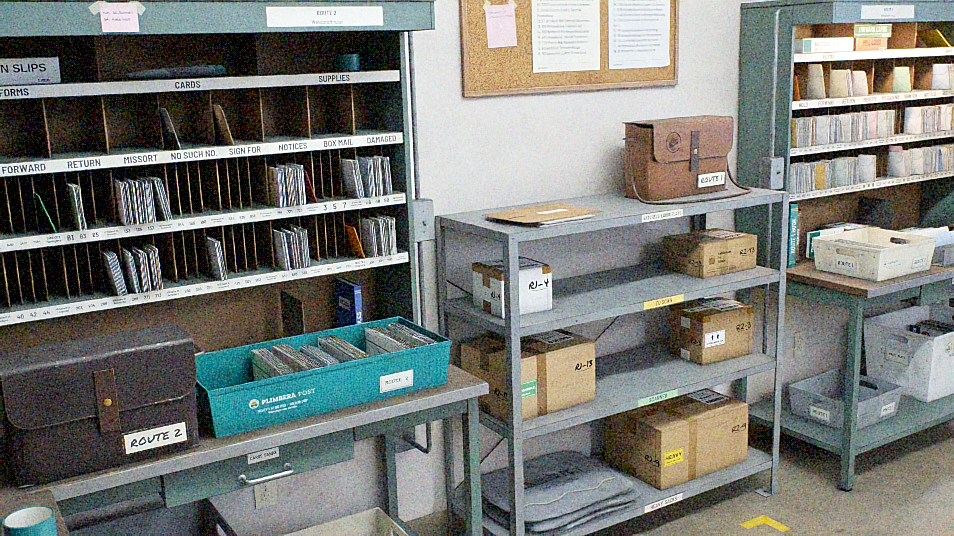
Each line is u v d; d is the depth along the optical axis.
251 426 2.195
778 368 3.377
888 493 3.467
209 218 2.395
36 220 2.229
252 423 2.195
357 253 2.658
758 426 4.039
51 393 1.916
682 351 3.419
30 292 2.303
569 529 2.997
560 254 3.320
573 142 3.267
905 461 3.726
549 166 3.230
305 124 2.552
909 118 3.887
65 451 1.958
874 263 3.362
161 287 2.345
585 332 3.442
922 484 3.528
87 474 1.990
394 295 2.837
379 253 2.669
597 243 3.401
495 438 3.306
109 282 2.350
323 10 2.277
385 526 2.837
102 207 2.434
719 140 3.251
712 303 3.467
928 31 4.006
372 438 3.042
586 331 3.444
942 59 4.023
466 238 3.102
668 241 3.361
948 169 4.008
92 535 2.467
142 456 2.048
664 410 3.370
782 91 3.461
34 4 1.948
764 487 3.537
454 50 2.960
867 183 3.771
